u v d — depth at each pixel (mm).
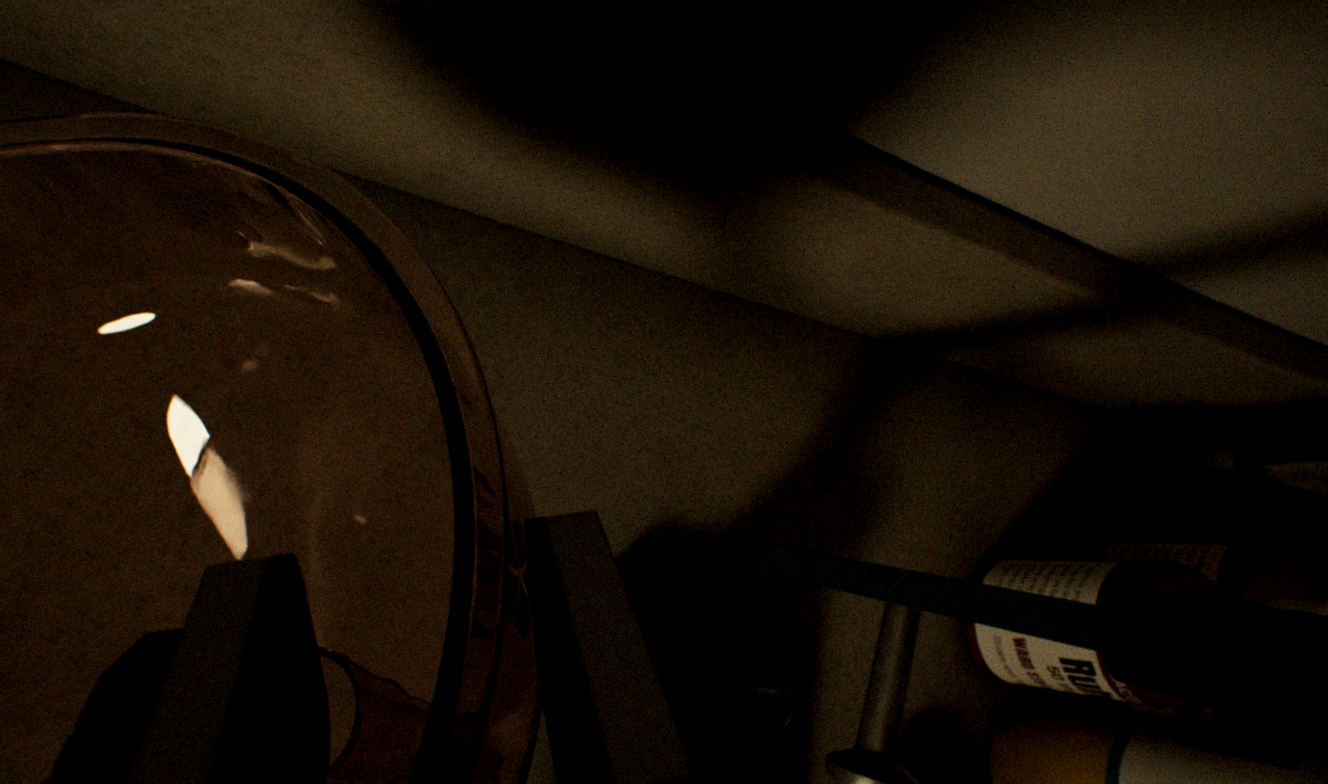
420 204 310
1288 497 885
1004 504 461
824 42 239
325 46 224
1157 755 373
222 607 73
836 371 407
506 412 319
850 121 276
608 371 343
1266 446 671
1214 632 187
